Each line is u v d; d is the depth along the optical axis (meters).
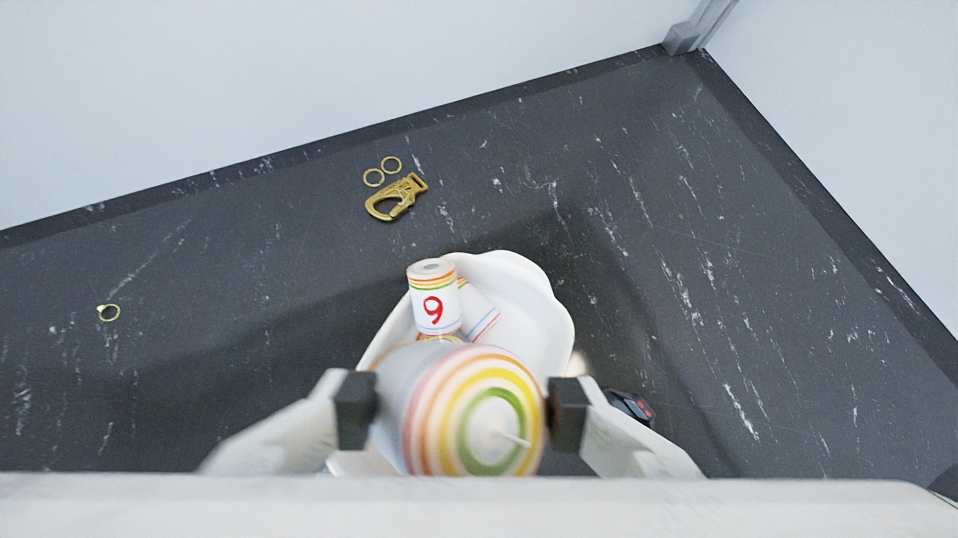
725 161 0.548
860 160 0.498
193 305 0.402
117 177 0.417
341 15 0.363
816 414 0.422
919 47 0.412
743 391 0.424
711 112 0.582
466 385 0.094
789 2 0.505
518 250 0.463
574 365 0.417
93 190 0.419
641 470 0.074
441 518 0.054
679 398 0.414
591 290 0.452
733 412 0.414
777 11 0.521
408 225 0.461
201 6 0.308
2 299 0.386
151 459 0.348
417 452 0.086
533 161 0.515
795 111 0.547
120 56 0.315
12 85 0.301
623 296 0.453
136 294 0.401
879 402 0.435
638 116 0.564
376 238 0.451
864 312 0.477
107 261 0.411
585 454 0.099
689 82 0.602
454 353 0.099
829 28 0.477
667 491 0.062
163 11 0.300
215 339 0.392
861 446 0.414
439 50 0.450
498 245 0.463
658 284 0.464
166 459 0.349
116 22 0.293
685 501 0.059
